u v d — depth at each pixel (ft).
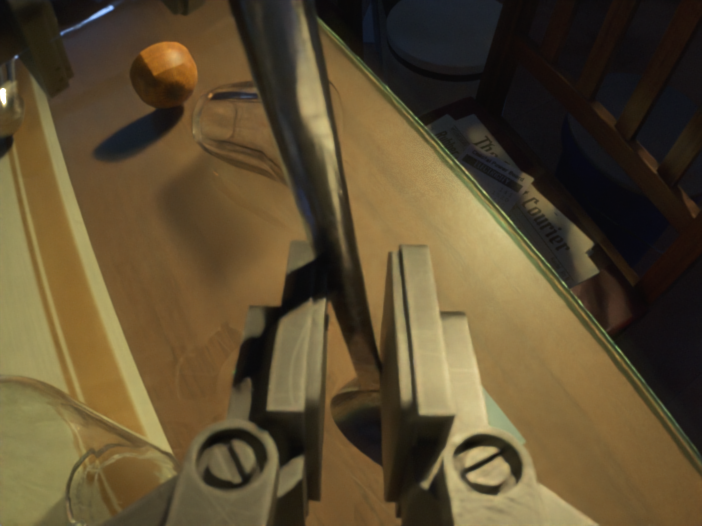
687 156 1.783
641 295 2.213
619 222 3.200
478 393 0.272
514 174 2.291
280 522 0.239
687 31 1.577
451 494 0.209
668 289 2.107
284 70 0.237
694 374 3.447
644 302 2.178
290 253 0.314
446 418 0.232
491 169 2.310
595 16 5.424
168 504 0.217
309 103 0.245
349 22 3.324
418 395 0.238
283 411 0.229
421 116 2.742
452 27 3.169
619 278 2.233
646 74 1.815
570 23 2.084
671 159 1.857
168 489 0.223
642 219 3.108
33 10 0.263
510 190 2.250
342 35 3.410
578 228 2.367
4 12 0.279
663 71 1.739
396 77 3.390
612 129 2.063
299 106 0.246
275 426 0.236
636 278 2.307
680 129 2.986
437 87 3.206
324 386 0.324
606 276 2.242
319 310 0.284
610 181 2.911
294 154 0.263
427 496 0.230
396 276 0.308
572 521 0.216
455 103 2.779
